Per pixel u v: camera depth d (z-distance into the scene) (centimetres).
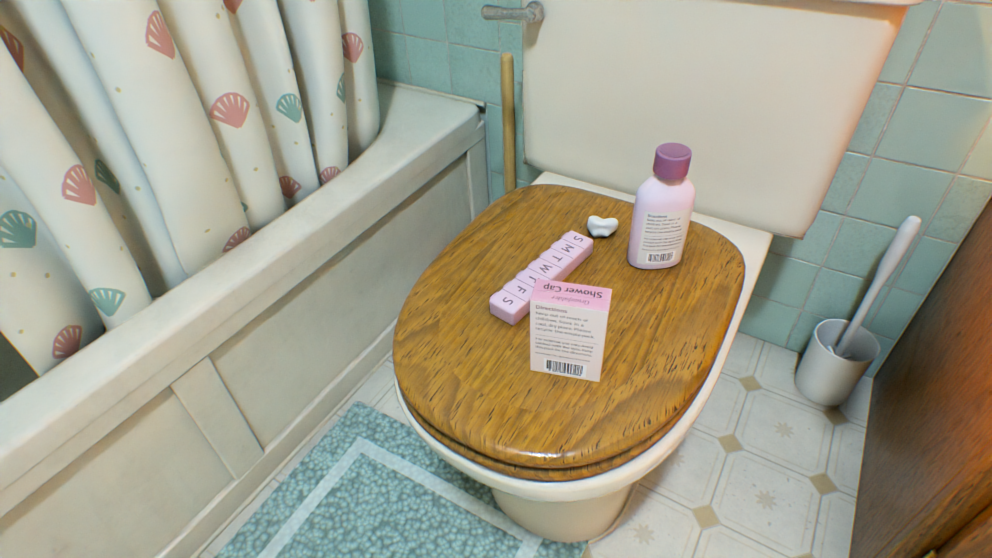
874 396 102.8
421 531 87.8
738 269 66.7
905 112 79.7
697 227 72.9
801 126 68.2
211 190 73.1
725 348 63.8
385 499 92.0
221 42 69.0
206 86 70.8
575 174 90.6
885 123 82.0
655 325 60.4
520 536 86.9
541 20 77.5
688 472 95.2
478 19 106.6
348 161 109.0
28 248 63.6
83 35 55.8
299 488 93.9
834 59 62.2
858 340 102.0
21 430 60.0
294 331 91.6
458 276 67.4
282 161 91.9
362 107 100.6
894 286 95.4
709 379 60.5
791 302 107.6
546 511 85.2
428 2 110.1
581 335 51.1
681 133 76.7
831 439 99.0
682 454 97.7
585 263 68.4
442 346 59.2
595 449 49.9
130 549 77.5
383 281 108.6
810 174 71.4
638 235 64.0
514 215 76.3
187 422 78.9
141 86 60.2
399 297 115.3
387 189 98.6
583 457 49.6
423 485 93.6
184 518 84.2
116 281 68.6
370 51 96.5
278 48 77.4
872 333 102.8
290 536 87.9
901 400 86.8
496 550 85.3
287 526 89.1
